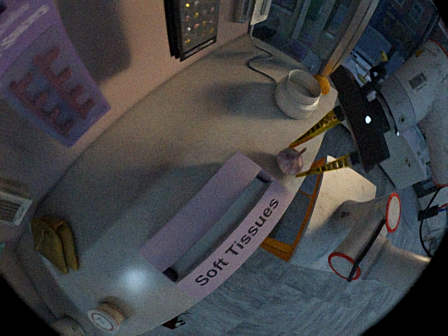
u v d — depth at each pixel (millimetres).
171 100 367
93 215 231
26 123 136
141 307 144
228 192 212
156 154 305
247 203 219
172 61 365
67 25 125
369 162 104
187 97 373
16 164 130
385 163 971
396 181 877
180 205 262
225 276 152
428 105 51
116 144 309
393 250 90
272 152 317
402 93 85
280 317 493
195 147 316
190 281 146
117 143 310
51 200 224
